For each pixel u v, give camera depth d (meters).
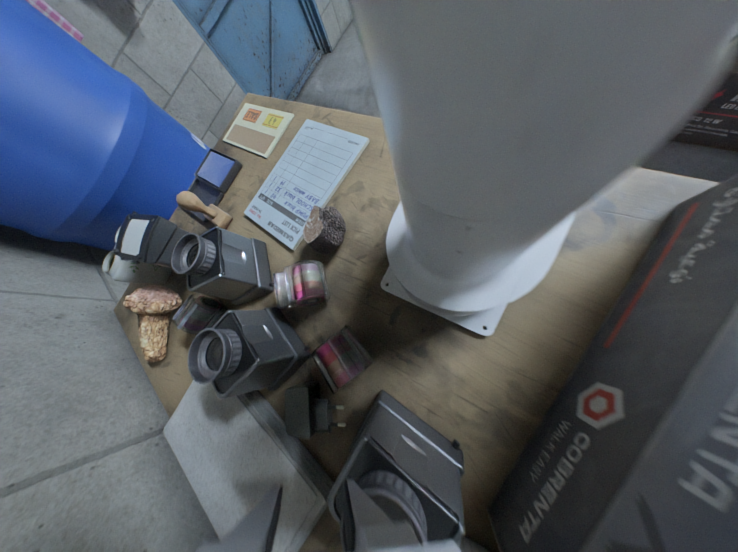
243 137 0.422
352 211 0.292
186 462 0.276
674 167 0.817
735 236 0.120
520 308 0.199
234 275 0.259
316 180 0.321
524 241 0.081
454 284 0.151
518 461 0.174
